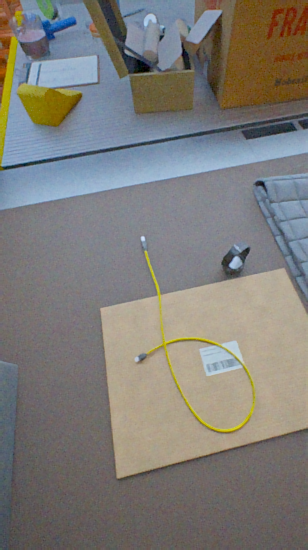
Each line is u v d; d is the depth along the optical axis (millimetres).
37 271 586
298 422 426
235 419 432
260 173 705
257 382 457
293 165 715
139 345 495
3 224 654
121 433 428
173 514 382
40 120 830
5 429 414
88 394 462
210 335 499
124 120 843
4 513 375
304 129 836
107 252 603
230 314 517
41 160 772
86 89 938
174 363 477
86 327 520
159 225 634
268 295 533
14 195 700
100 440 429
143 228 632
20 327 525
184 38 755
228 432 423
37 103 777
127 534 373
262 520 375
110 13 780
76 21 1224
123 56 802
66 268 587
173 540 369
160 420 435
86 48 1091
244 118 825
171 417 436
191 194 679
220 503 386
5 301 554
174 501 389
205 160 738
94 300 547
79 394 463
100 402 455
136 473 406
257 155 740
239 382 458
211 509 383
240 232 616
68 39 1137
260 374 463
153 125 825
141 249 603
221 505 385
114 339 502
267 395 447
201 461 410
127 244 611
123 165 741
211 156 745
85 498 394
